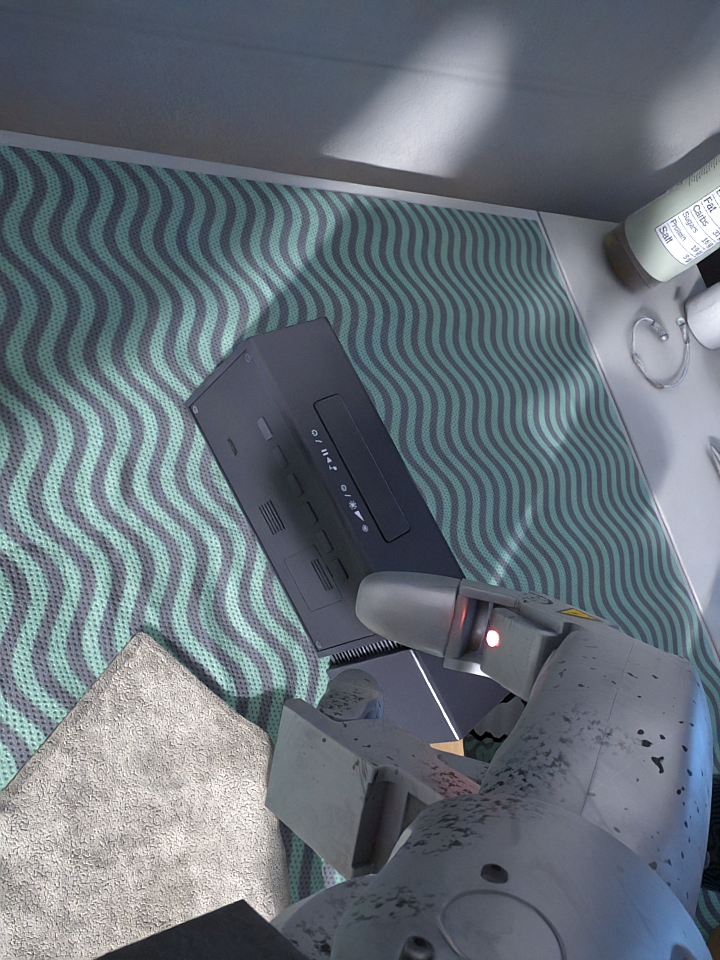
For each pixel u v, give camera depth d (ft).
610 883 0.321
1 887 0.837
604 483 1.809
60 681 0.950
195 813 0.981
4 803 0.865
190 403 1.170
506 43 1.541
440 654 0.745
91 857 0.898
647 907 0.321
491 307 1.777
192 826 0.974
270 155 1.643
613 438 1.900
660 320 2.280
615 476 1.847
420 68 1.529
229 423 1.122
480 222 1.872
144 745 0.977
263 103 1.479
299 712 0.577
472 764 0.771
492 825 0.348
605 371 1.992
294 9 1.282
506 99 1.726
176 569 1.092
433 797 0.487
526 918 0.277
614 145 2.096
